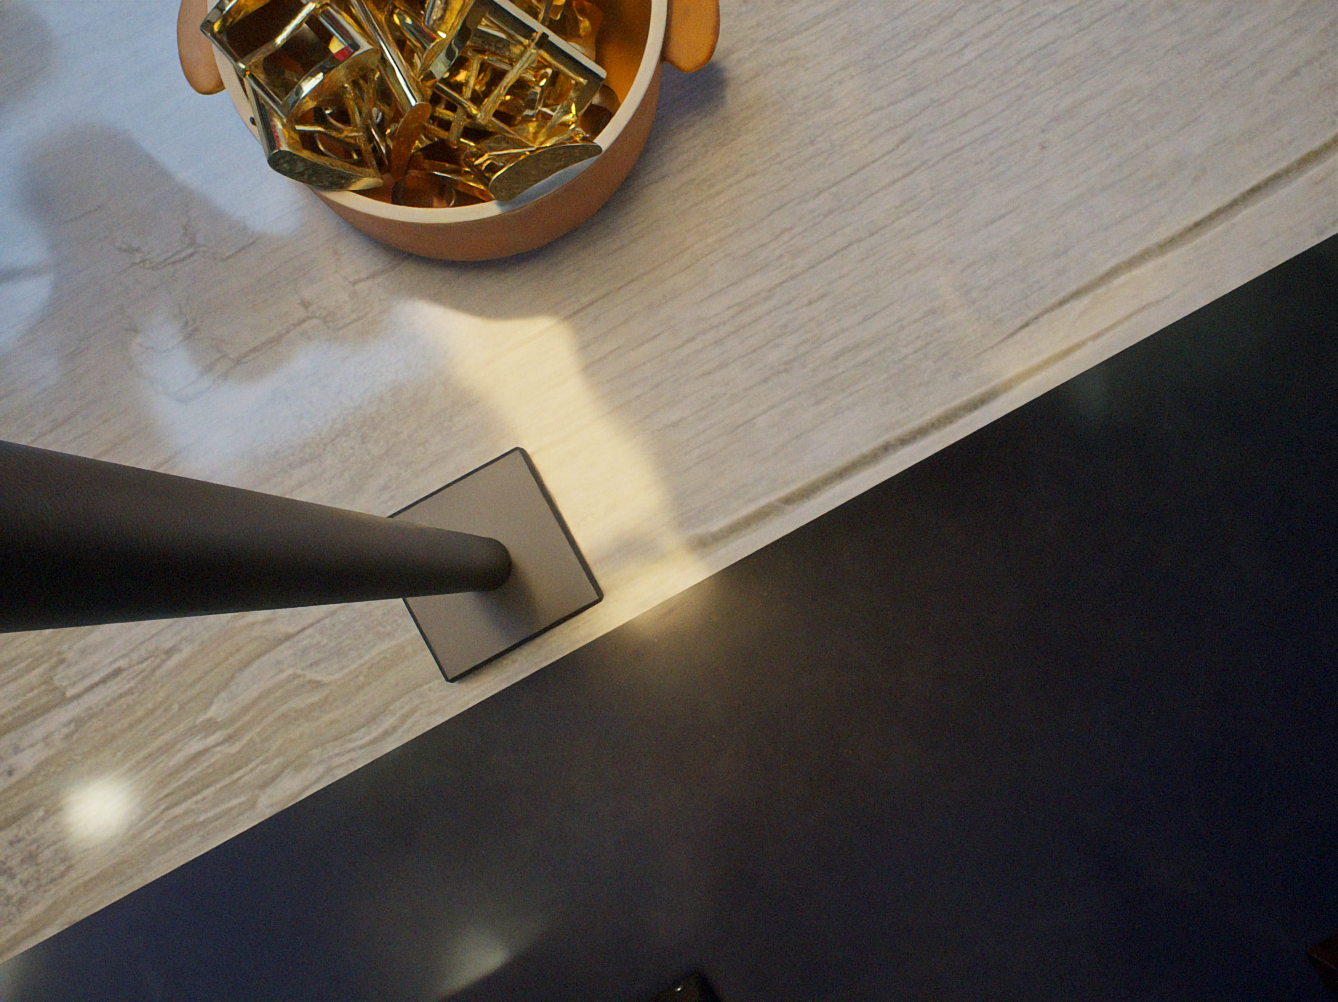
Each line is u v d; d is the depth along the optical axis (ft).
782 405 1.402
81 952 4.161
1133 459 4.245
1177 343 4.264
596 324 1.406
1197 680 4.209
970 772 4.193
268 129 1.131
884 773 4.193
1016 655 4.212
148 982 4.157
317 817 4.184
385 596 0.830
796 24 1.423
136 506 0.412
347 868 4.175
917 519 4.234
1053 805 4.188
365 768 4.192
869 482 1.398
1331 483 4.241
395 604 1.391
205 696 1.386
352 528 0.698
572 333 1.406
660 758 4.194
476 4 1.117
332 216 1.412
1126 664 4.211
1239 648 4.214
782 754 4.195
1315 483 4.241
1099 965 4.163
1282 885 4.176
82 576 0.375
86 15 1.423
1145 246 1.411
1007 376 1.404
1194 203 1.414
